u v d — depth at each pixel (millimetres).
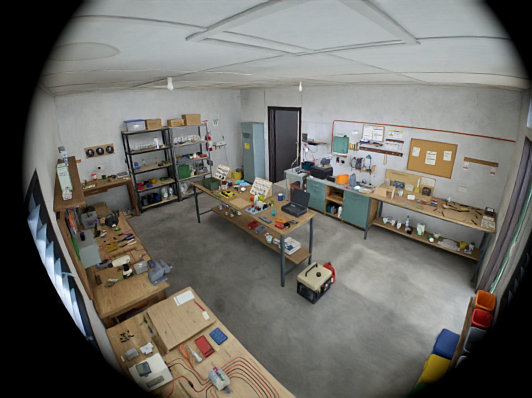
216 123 6145
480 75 1625
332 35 814
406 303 2601
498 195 2922
